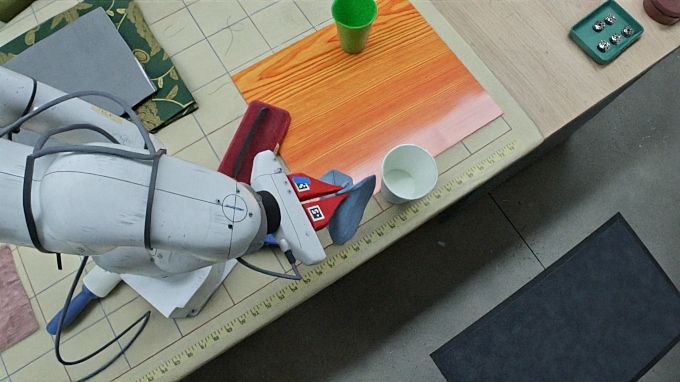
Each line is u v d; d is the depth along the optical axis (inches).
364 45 32.31
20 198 10.98
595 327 59.65
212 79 32.27
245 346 59.00
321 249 18.68
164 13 34.15
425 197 29.61
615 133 69.39
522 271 62.43
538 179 66.77
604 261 62.56
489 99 31.80
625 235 63.78
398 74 32.35
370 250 28.54
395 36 33.39
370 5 29.81
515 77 33.48
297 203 19.12
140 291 24.62
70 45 31.87
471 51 33.29
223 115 31.36
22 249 28.21
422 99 31.73
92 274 25.99
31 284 27.51
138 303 27.28
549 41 34.60
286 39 33.39
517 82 33.35
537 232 64.21
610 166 67.58
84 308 27.11
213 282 26.61
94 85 30.73
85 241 11.38
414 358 58.73
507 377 57.65
